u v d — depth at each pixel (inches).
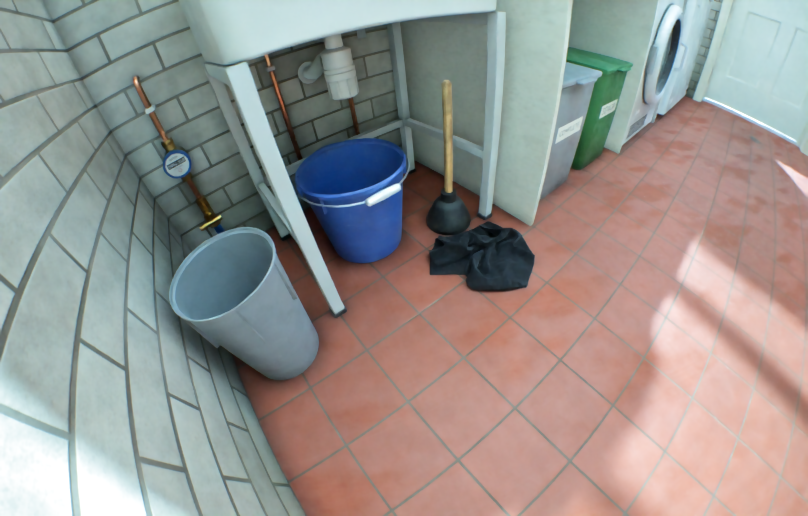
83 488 4.78
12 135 7.39
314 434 21.22
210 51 14.87
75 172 12.68
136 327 13.08
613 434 17.62
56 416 5.40
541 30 19.57
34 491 3.36
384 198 25.39
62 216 10.16
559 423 19.23
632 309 24.42
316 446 20.54
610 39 33.48
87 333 8.89
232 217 35.30
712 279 24.44
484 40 24.56
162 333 15.72
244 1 10.45
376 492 17.85
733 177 36.38
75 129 14.00
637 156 42.59
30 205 7.91
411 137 40.44
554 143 30.18
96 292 10.85
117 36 17.02
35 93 9.67
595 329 23.90
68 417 5.83
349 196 24.69
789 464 10.46
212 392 17.71
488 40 21.23
